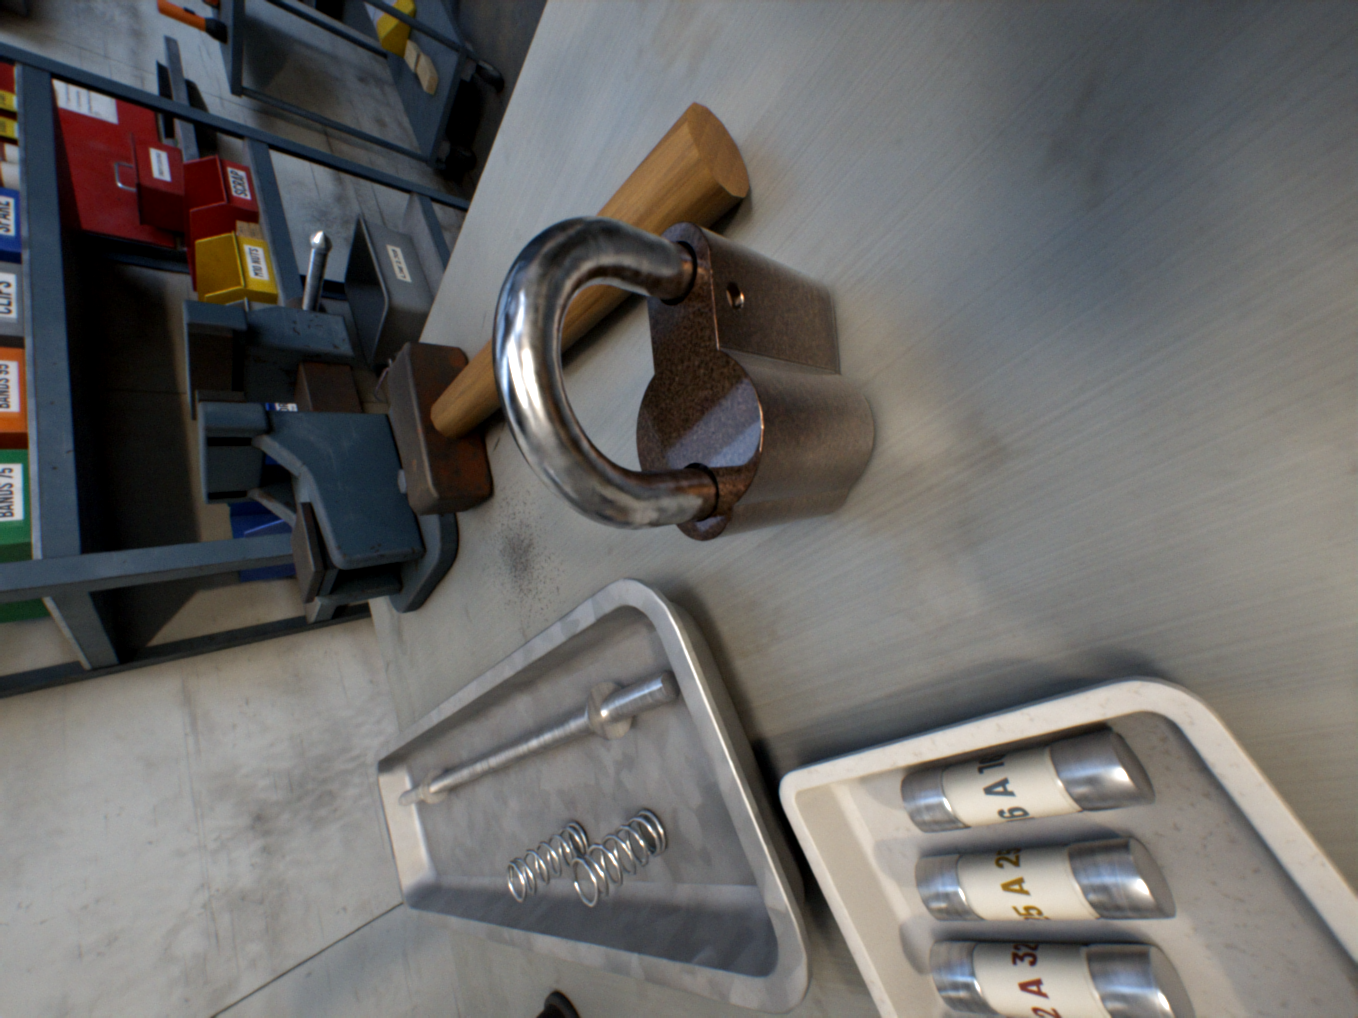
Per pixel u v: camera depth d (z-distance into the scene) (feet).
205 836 2.811
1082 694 0.339
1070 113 0.369
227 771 2.983
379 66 7.322
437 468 0.988
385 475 1.265
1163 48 0.333
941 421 0.447
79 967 2.382
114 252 3.955
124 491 3.315
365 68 7.097
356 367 4.767
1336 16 0.285
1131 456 0.362
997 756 0.411
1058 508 0.394
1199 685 0.347
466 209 4.831
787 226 0.536
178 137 4.262
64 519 2.096
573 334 0.726
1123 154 0.351
